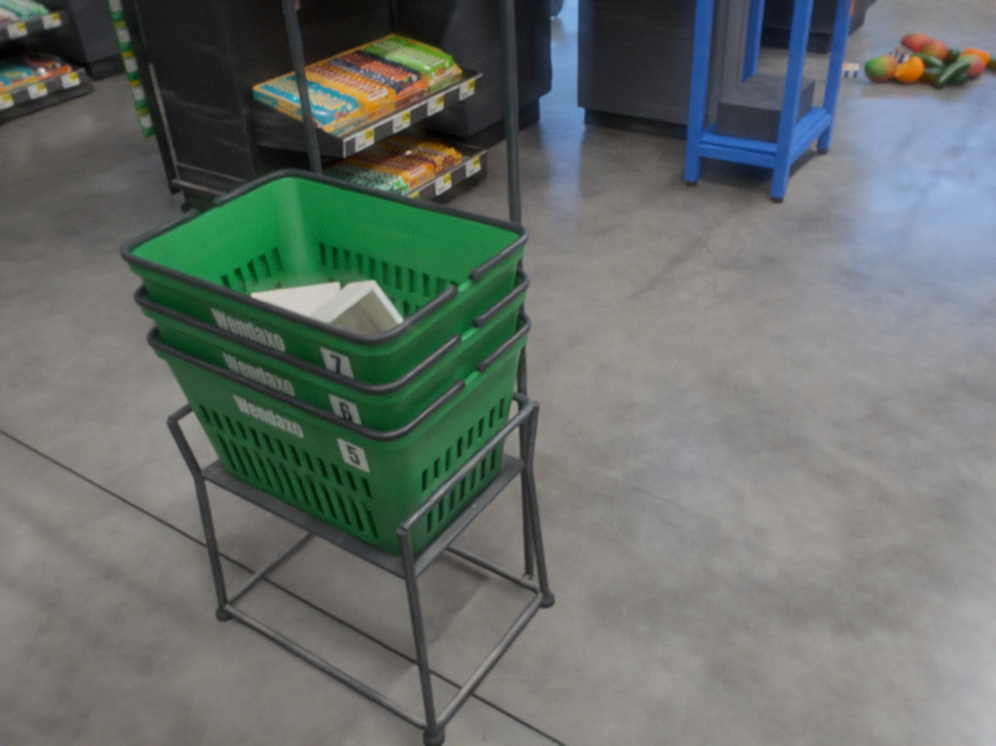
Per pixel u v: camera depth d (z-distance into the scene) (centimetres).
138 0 249.1
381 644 145.8
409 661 142.8
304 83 126.0
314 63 262.6
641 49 307.3
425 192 266.7
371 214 127.1
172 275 108.5
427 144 290.5
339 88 249.9
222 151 260.6
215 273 126.8
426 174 275.9
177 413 129.4
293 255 137.3
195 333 112.7
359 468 109.4
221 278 128.7
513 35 103.9
